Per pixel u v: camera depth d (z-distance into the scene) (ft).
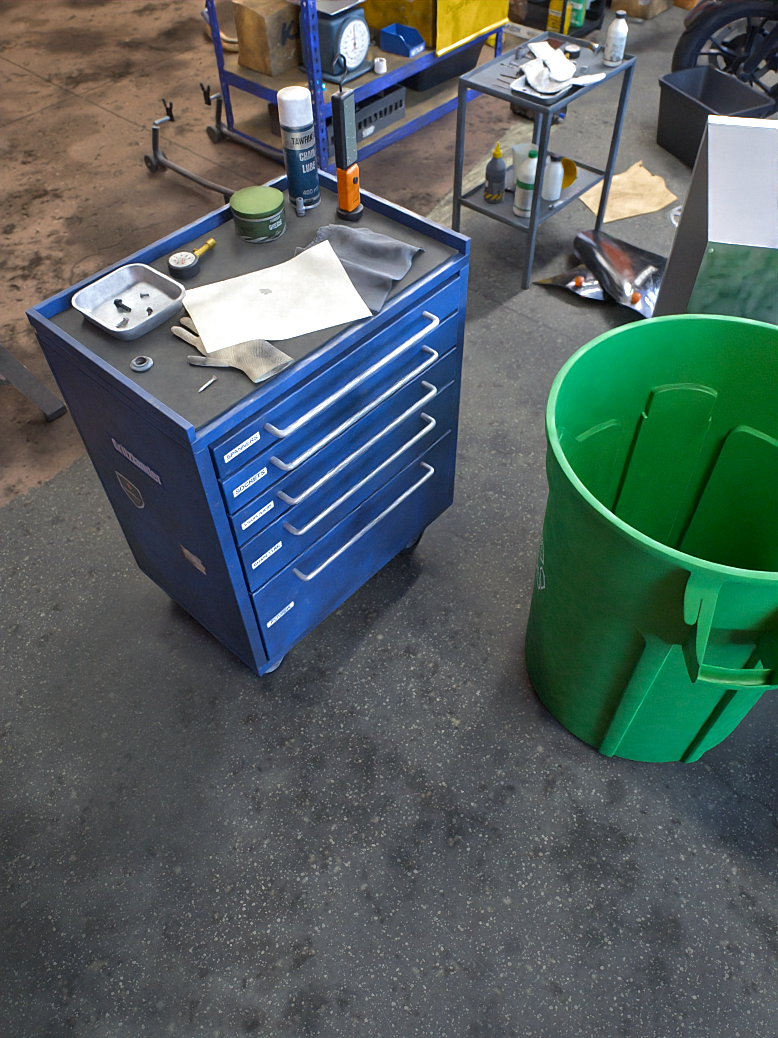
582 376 4.999
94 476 7.805
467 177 11.242
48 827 5.677
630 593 4.321
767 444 5.408
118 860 5.523
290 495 4.908
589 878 5.372
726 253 5.307
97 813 5.731
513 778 5.815
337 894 5.349
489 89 8.248
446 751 5.956
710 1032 4.808
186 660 6.496
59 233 10.581
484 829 5.592
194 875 5.448
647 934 5.150
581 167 9.880
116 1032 4.885
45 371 8.817
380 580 6.944
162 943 5.188
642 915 5.221
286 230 5.211
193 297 4.772
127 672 6.441
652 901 5.273
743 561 6.092
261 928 5.230
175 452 4.250
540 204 9.376
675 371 5.337
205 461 4.178
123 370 4.369
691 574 3.892
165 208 10.911
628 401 5.483
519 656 6.442
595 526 4.219
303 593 5.689
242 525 4.691
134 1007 4.966
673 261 6.939
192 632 6.661
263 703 6.239
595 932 5.165
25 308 9.557
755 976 4.987
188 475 4.326
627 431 5.712
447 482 6.541
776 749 5.902
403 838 5.567
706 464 5.869
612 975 5.010
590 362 4.971
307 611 5.879
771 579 3.772
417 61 11.378
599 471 5.862
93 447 5.312
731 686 4.131
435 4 11.231
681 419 5.582
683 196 10.770
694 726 5.311
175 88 13.298
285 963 5.098
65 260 10.178
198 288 4.828
